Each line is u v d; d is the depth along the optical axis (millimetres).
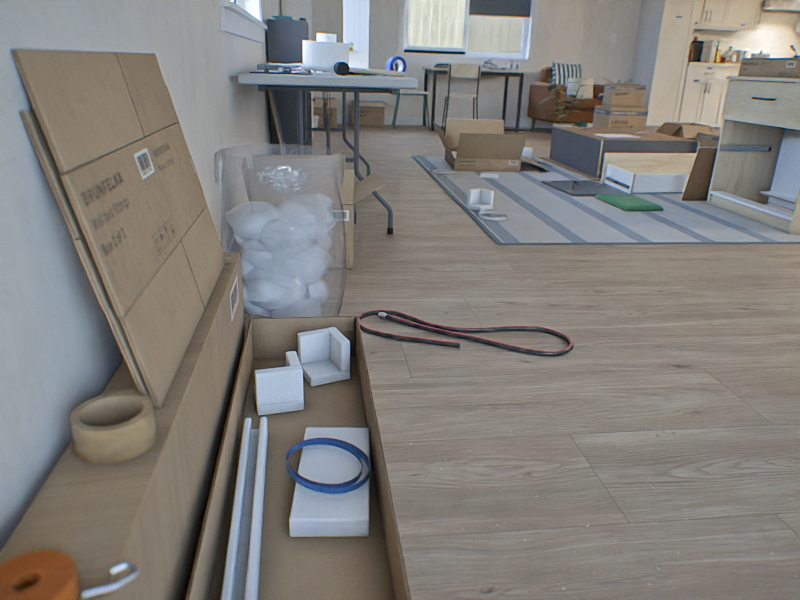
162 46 1487
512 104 8768
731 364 1862
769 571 1092
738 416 1581
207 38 2108
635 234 3276
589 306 2280
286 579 1034
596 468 1357
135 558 701
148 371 911
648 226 3453
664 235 3275
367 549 1103
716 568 1094
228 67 2604
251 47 3552
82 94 913
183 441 953
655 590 1044
